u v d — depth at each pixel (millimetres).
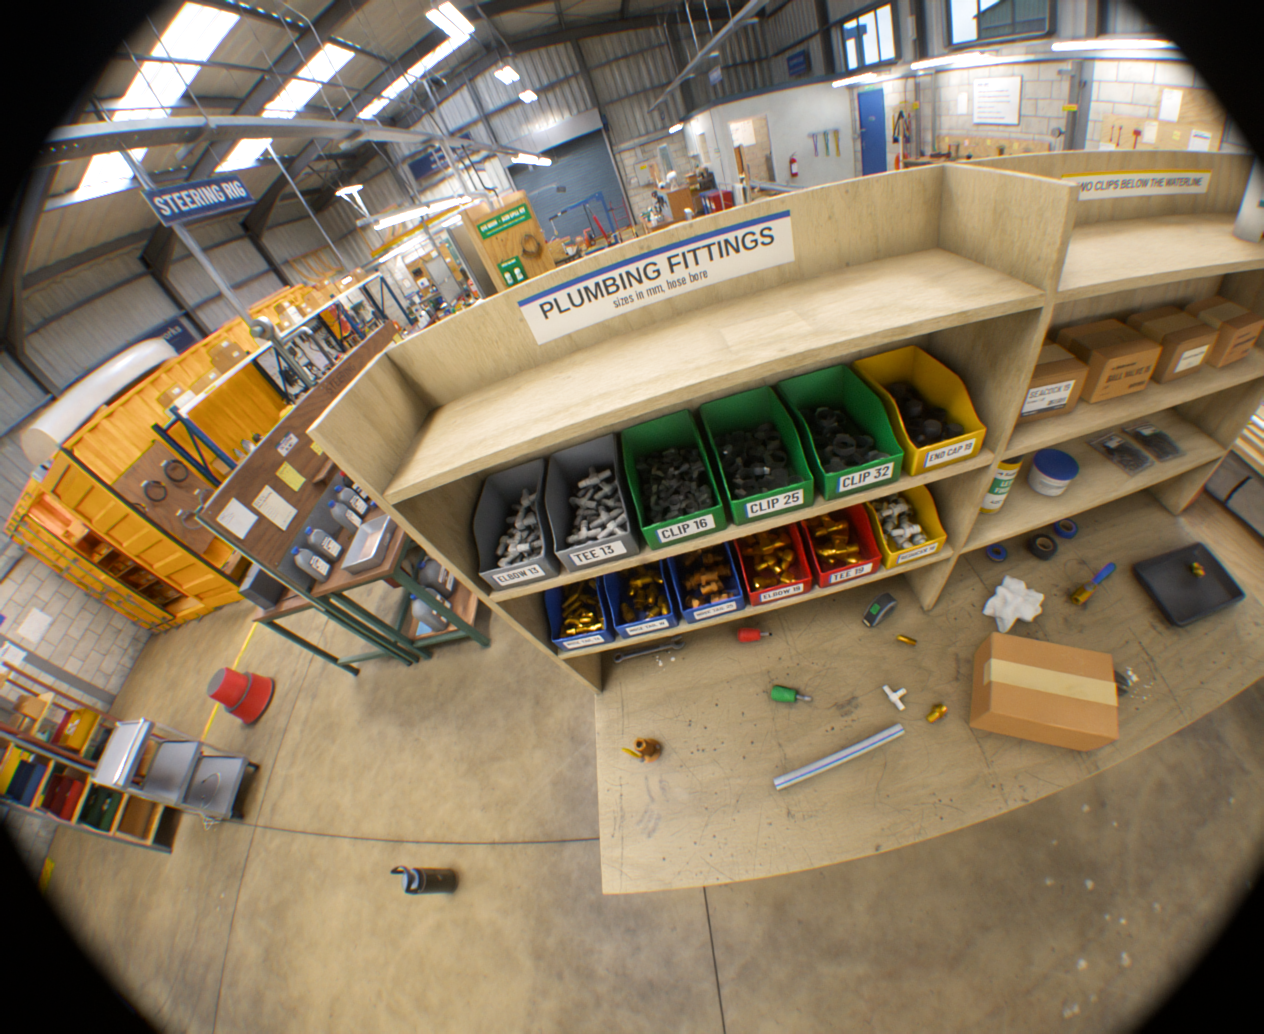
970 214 409
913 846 1157
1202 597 620
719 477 659
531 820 1629
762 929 1136
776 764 795
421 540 548
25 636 2674
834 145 7015
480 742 1963
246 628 3471
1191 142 1702
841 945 1026
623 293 532
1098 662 585
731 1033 925
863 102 6007
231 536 1463
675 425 695
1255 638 507
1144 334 490
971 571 917
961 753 680
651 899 1302
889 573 742
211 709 2807
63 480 2213
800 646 952
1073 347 521
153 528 2698
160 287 5258
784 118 6643
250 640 3299
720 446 734
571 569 637
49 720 2286
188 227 5698
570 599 899
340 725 2290
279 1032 1051
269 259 7948
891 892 1085
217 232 6507
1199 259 308
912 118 4785
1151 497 823
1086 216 438
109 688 3582
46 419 2555
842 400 680
